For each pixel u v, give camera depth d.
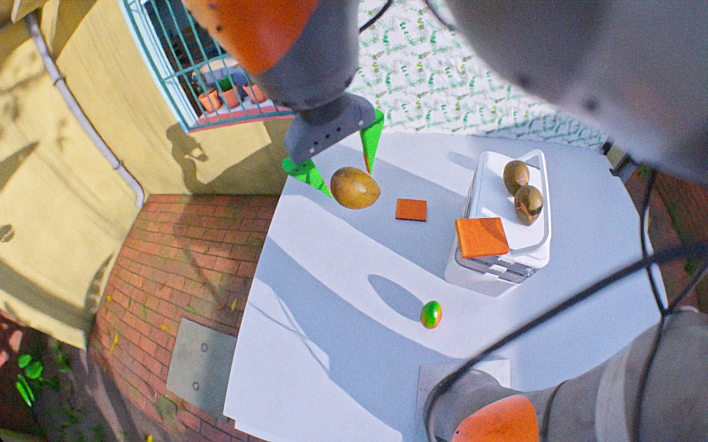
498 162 0.609
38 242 0.775
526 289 0.631
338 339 0.634
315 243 0.846
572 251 0.666
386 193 0.947
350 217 0.897
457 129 1.096
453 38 0.747
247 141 1.531
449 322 0.622
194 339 1.257
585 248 0.657
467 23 0.050
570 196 0.812
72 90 1.010
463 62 0.820
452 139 1.107
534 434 0.110
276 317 0.690
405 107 1.046
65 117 1.020
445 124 1.086
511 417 0.153
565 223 0.741
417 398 0.496
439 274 0.720
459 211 0.854
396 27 0.754
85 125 1.241
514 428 0.136
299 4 0.102
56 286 0.911
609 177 0.832
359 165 1.061
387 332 0.632
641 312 0.413
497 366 0.499
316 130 0.249
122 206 1.896
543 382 0.433
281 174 1.780
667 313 0.054
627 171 1.057
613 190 0.780
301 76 0.155
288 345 0.631
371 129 0.308
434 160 1.030
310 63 0.147
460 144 1.079
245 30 0.108
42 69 0.576
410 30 0.755
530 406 0.146
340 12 0.123
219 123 1.457
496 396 0.311
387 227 0.852
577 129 0.907
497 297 0.629
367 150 0.347
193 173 1.887
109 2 0.567
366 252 0.802
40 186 0.820
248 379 0.562
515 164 0.496
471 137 1.104
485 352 0.093
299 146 0.256
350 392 0.532
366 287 0.727
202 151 1.644
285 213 0.945
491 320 0.599
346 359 0.594
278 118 1.371
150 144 1.608
